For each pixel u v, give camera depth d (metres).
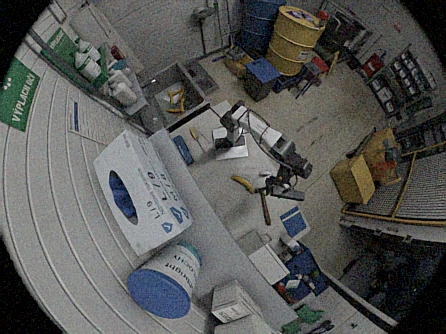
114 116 0.541
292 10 0.979
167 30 1.298
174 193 0.343
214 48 2.066
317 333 0.355
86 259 0.131
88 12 0.193
